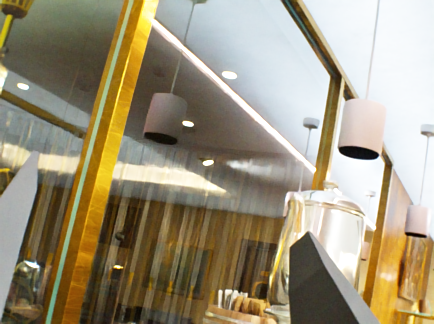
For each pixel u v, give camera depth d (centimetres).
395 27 172.8
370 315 15.6
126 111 99.2
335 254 66.9
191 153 407.2
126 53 98.8
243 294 113.4
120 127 98.2
